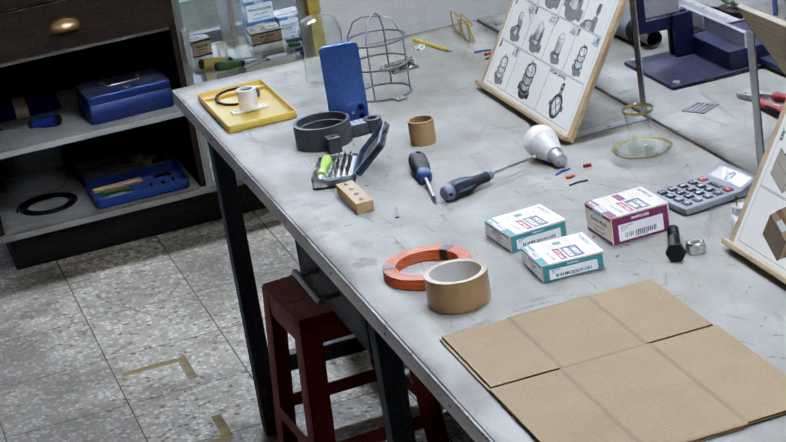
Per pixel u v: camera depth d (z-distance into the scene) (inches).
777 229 110.02
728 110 137.74
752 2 162.83
